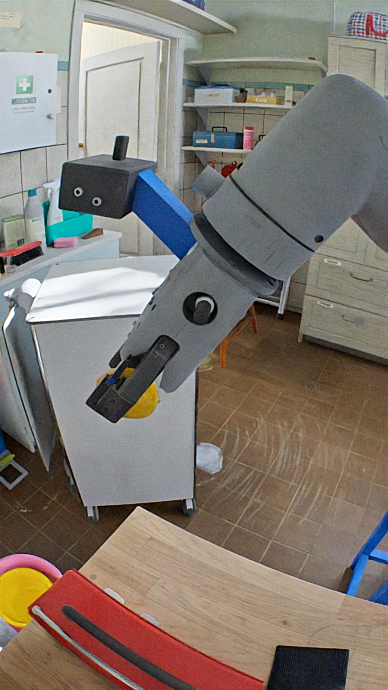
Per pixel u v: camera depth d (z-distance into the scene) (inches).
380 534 39.73
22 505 52.52
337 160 7.19
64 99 59.10
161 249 111.66
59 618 10.19
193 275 8.83
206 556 17.70
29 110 48.91
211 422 73.28
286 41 77.47
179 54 80.63
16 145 49.92
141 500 51.77
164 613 14.64
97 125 101.84
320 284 89.95
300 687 10.87
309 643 13.13
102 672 8.63
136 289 40.71
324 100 6.90
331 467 63.54
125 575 16.33
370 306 85.54
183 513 54.88
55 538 48.32
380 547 48.38
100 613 10.69
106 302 37.76
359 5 62.26
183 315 9.15
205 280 8.79
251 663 12.37
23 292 38.80
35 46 47.10
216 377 85.92
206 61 80.83
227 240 8.61
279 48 79.49
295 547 49.65
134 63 85.64
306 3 68.30
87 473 46.85
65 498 55.13
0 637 15.68
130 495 50.73
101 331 36.86
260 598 15.53
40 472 59.09
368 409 77.39
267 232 8.28
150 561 17.22
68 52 53.95
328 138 7.03
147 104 89.89
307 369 89.87
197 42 85.21
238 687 8.44
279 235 8.30
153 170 10.10
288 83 84.07
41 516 51.36
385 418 74.76
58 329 35.74
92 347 37.56
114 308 36.65
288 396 80.91
